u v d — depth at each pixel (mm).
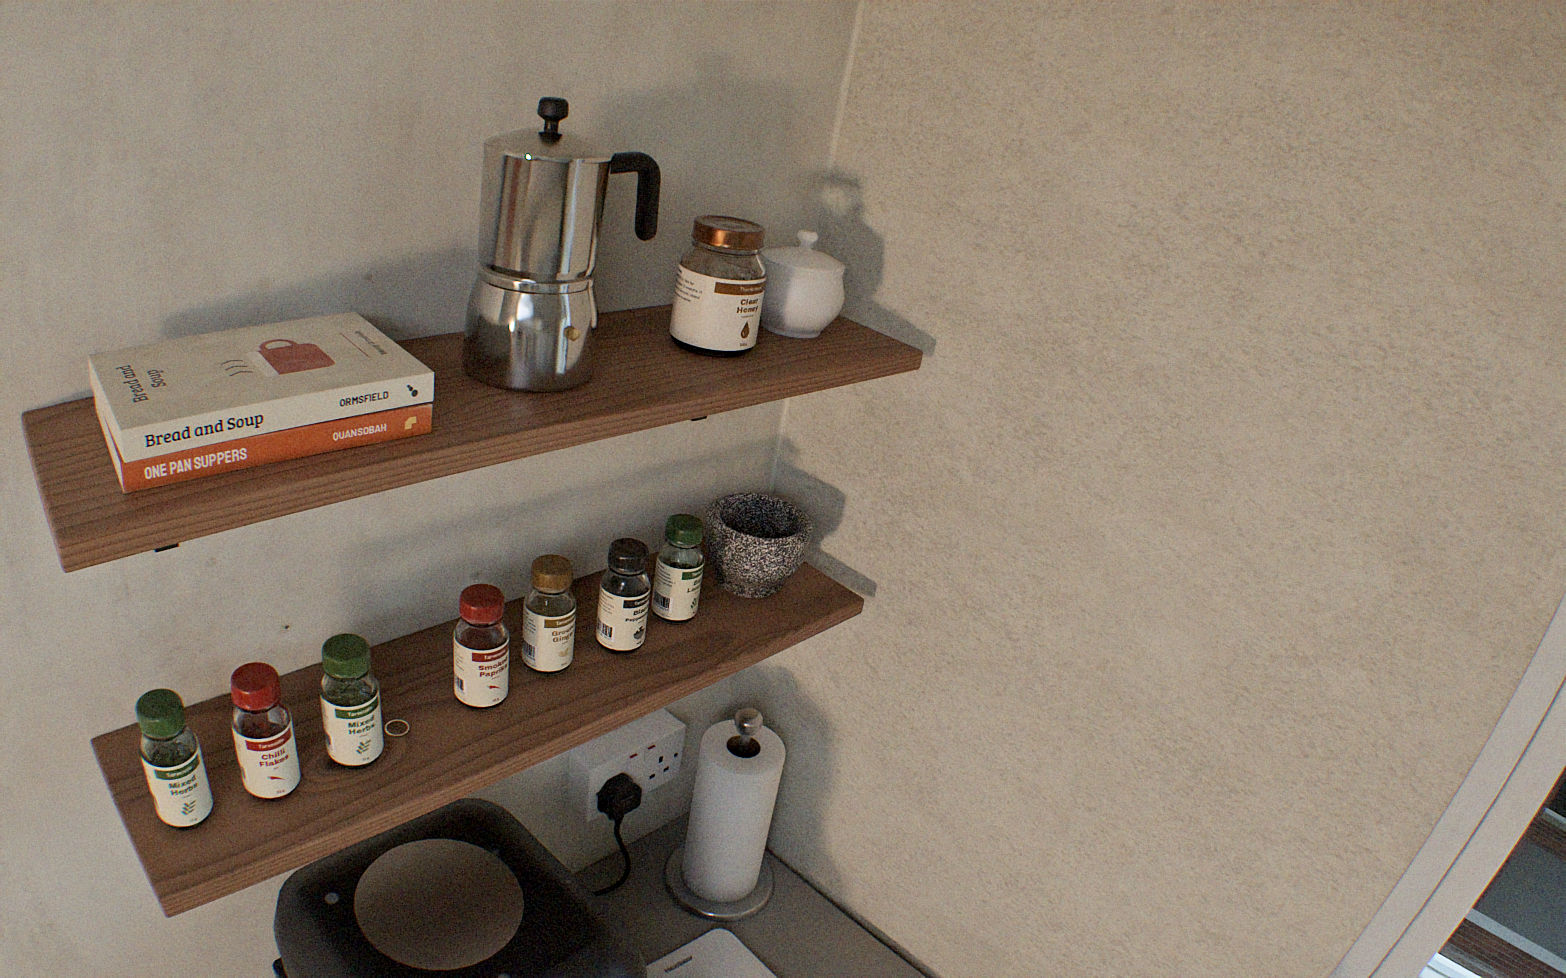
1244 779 843
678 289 807
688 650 922
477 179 727
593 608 954
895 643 1099
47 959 642
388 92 640
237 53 542
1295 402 750
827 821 1242
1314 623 774
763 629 976
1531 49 545
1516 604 648
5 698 567
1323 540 756
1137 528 872
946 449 997
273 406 516
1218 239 764
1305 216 710
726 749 1136
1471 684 684
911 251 973
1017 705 1003
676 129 850
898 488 1050
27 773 597
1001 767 1034
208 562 680
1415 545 702
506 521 898
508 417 643
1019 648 987
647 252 889
